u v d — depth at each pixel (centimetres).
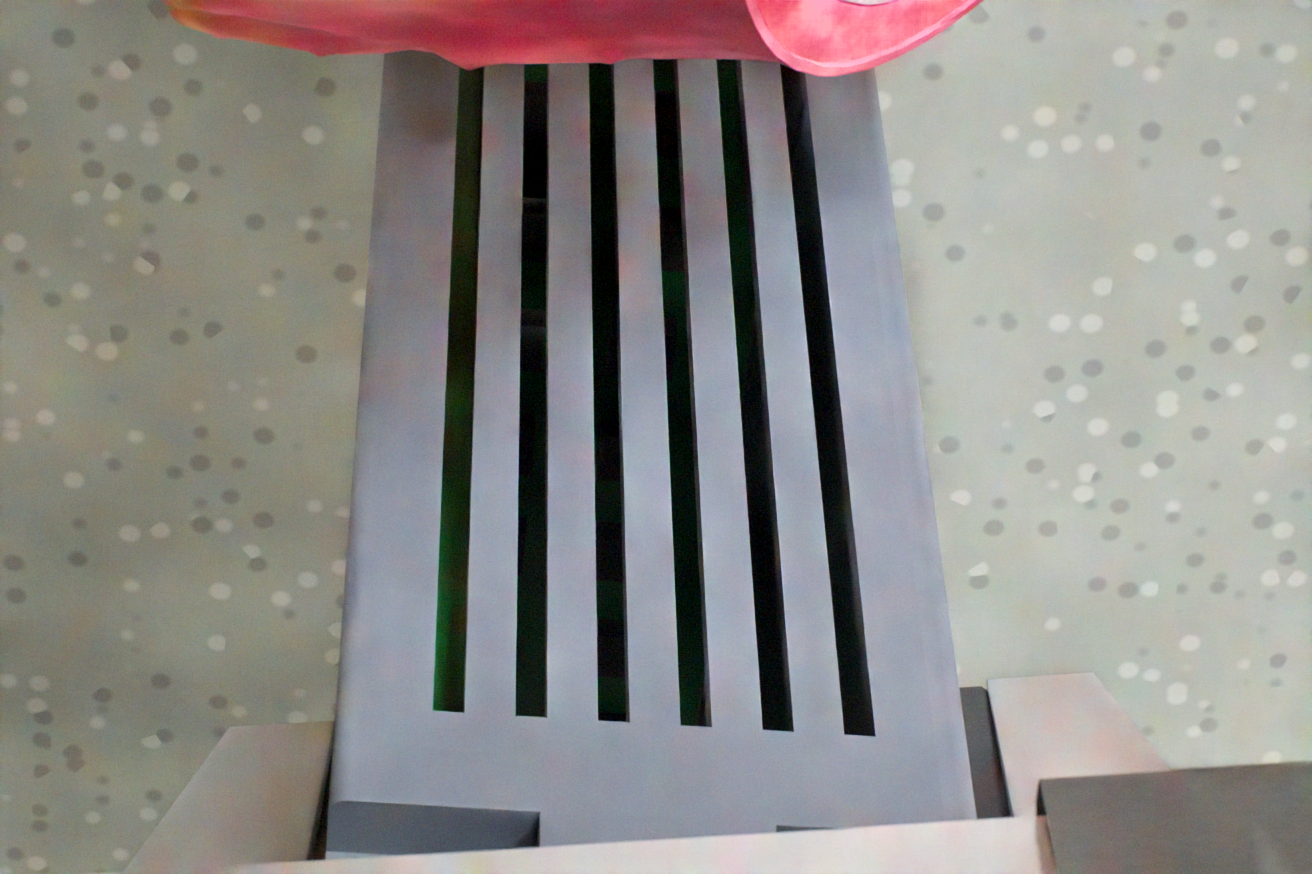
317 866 11.0
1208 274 27.9
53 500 29.0
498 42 16.1
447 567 16.8
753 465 23.9
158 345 28.1
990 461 29.0
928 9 17.4
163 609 29.8
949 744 15.6
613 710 26.6
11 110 26.7
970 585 29.8
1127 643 30.3
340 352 28.2
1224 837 10.6
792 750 15.4
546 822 14.9
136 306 27.8
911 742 15.6
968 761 15.6
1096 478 29.1
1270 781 10.8
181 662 30.1
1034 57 26.6
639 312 17.9
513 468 16.8
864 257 18.5
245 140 26.9
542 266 24.1
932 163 27.2
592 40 16.0
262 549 29.4
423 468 16.7
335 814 15.0
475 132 19.8
